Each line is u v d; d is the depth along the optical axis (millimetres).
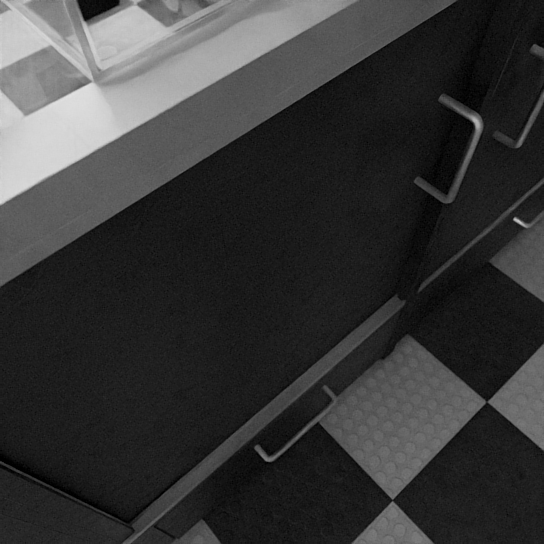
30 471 487
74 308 376
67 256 338
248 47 308
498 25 518
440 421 1133
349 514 1043
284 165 440
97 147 269
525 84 661
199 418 702
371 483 1072
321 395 1008
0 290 318
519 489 1057
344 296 781
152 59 305
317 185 501
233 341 610
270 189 449
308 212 525
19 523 505
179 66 301
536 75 667
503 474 1073
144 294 424
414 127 563
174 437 685
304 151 446
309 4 329
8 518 483
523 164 925
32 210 266
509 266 1333
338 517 1041
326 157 478
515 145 685
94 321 403
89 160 269
